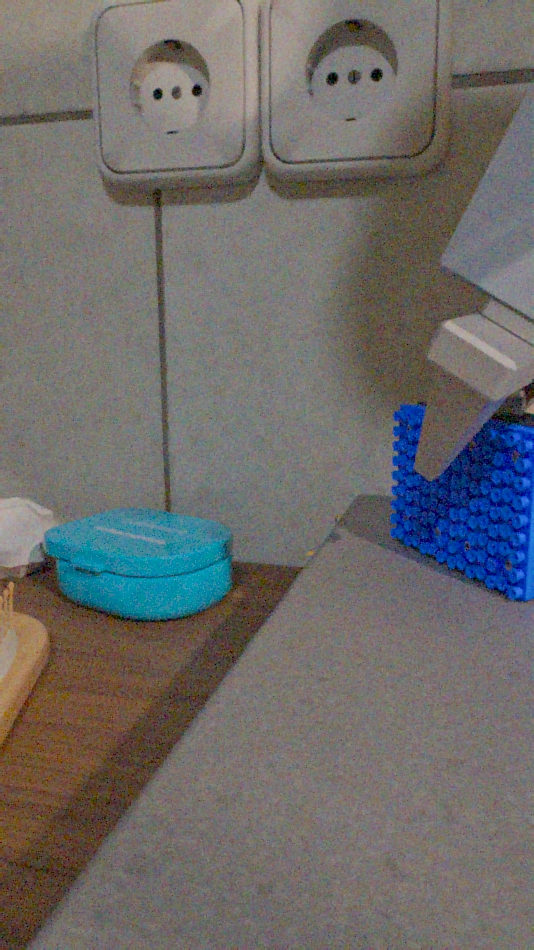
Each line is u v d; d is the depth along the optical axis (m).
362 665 0.185
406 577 0.245
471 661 0.187
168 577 0.304
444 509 0.251
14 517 0.356
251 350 0.368
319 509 0.375
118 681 0.262
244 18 0.325
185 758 0.147
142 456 0.395
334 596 0.229
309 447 0.370
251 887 0.114
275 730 0.157
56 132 0.372
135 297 0.378
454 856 0.120
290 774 0.142
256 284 0.360
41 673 0.268
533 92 0.184
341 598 0.227
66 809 0.195
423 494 0.264
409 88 0.312
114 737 0.227
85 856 0.178
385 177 0.335
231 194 0.355
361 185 0.338
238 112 0.333
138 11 0.336
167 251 0.369
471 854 0.121
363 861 0.120
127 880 0.116
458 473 0.246
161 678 0.264
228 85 0.332
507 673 0.180
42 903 0.164
